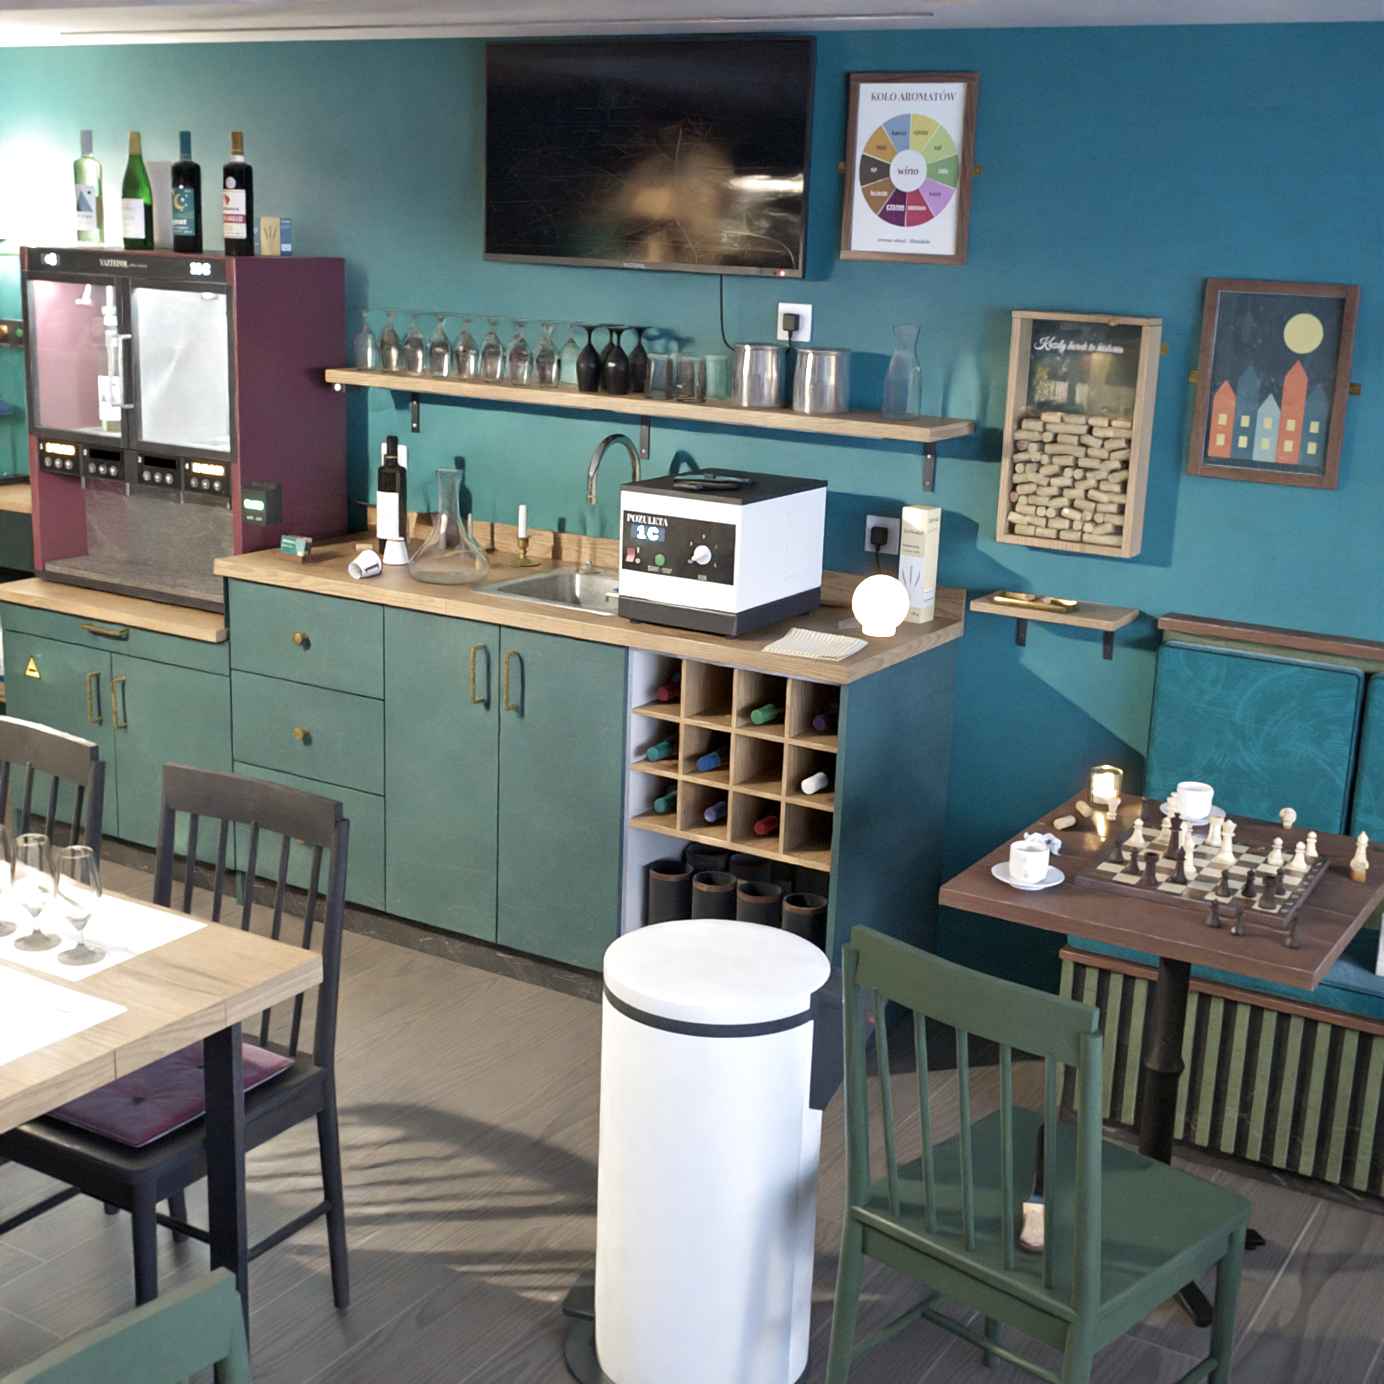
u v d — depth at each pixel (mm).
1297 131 3691
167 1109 2786
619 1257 2884
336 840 2949
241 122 5091
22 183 5577
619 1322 2908
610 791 4184
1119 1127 3813
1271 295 3768
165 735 4903
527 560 4721
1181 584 3989
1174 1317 3207
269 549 4804
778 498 4016
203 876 5006
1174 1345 3127
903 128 4104
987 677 4264
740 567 3922
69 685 5061
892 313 4212
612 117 4404
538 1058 4092
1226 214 3792
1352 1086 3506
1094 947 3698
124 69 5276
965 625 4268
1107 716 4133
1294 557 3855
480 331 4813
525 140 4542
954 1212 2628
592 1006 4369
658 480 4110
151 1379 1600
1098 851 3265
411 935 4654
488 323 4795
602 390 4516
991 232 4055
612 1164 2869
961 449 4189
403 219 4871
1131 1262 2518
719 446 4511
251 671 4694
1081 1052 2280
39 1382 1505
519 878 4371
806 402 4159
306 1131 3736
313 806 2968
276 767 4714
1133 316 3909
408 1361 3008
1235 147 3758
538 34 4508
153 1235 2699
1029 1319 2466
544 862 4323
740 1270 2826
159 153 5269
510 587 4455
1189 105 3788
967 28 3995
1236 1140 3646
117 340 4784
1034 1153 2803
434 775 4446
